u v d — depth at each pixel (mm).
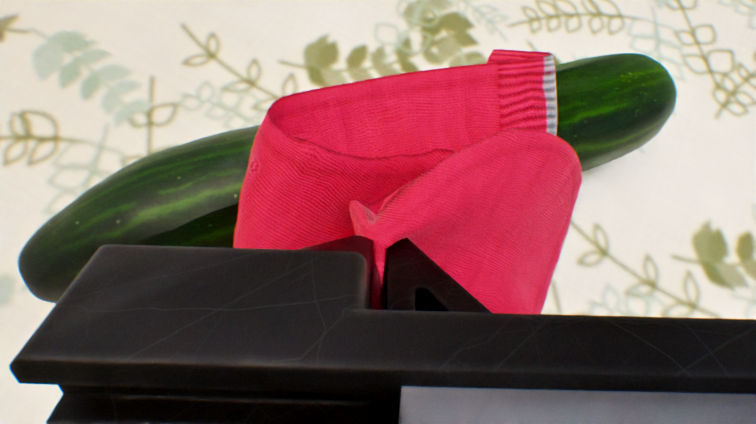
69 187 149
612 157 147
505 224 119
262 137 99
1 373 130
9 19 168
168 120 160
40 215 145
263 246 106
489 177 109
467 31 184
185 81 166
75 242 114
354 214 106
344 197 109
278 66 171
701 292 156
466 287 121
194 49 170
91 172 151
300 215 105
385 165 110
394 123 115
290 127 107
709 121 180
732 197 170
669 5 199
